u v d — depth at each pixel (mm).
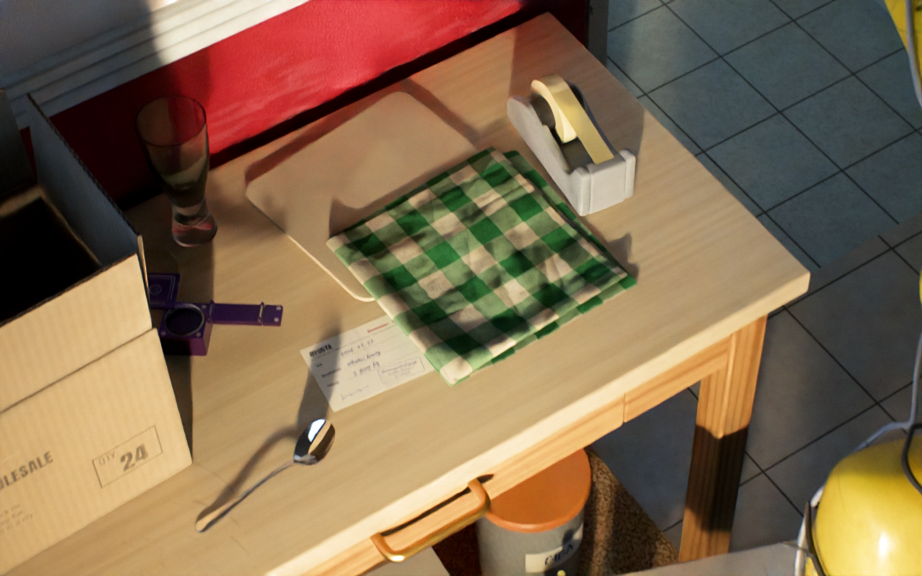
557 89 1687
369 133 1751
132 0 1565
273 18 1675
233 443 1536
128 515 1494
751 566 1659
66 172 1392
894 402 2487
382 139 1746
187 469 1521
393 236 1663
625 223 1676
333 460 1523
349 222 1681
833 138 2799
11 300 1549
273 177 1719
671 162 1722
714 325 1600
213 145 1745
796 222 2695
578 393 1558
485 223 1671
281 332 1609
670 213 1683
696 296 1621
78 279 1534
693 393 2507
